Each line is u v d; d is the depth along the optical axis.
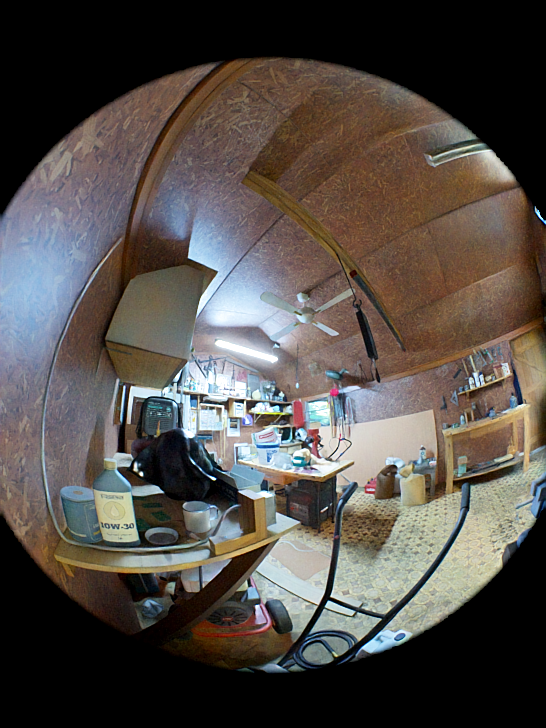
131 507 0.246
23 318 0.080
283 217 0.994
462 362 1.690
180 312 0.827
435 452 1.726
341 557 0.839
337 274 1.853
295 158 0.463
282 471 1.726
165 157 0.223
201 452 0.685
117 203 0.216
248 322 2.666
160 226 0.523
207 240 0.840
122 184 0.176
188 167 0.320
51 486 0.123
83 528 0.127
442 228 0.917
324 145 0.391
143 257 0.623
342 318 2.415
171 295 0.812
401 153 0.365
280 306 1.866
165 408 0.986
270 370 4.109
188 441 0.638
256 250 1.282
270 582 0.640
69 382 0.296
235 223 0.827
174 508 0.472
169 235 0.613
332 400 3.478
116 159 0.090
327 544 1.078
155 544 0.230
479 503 0.567
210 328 2.498
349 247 1.410
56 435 0.205
